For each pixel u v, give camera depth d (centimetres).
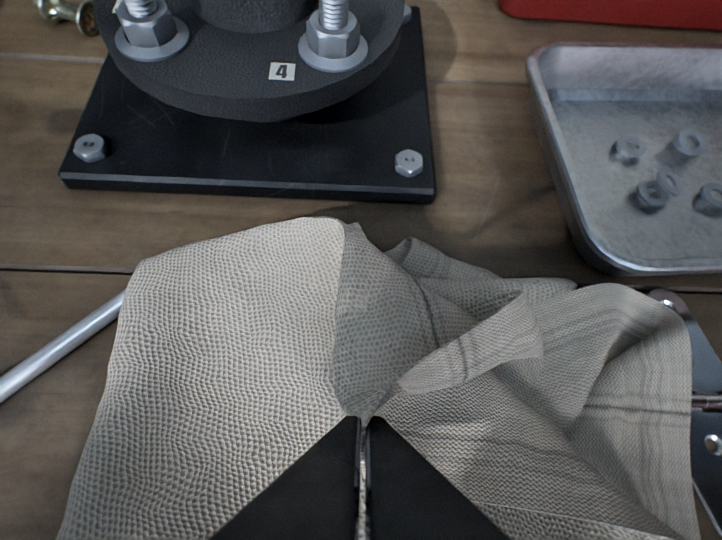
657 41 30.5
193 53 18.5
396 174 22.1
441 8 30.7
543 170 24.4
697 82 26.2
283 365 16.8
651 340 18.3
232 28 19.2
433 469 11.0
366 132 23.3
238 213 21.9
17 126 23.5
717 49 24.7
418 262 19.8
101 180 21.1
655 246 21.5
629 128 25.2
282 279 18.1
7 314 18.8
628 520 13.2
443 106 26.2
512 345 14.8
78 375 17.8
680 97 26.5
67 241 20.6
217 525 13.6
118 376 15.6
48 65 25.8
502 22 30.4
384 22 20.3
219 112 18.2
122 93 23.5
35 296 19.2
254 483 14.6
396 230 22.0
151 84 18.0
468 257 21.5
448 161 24.3
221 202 22.1
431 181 22.0
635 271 17.9
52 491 15.9
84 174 21.0
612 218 22.1
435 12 30.5
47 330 18.6
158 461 14.4
